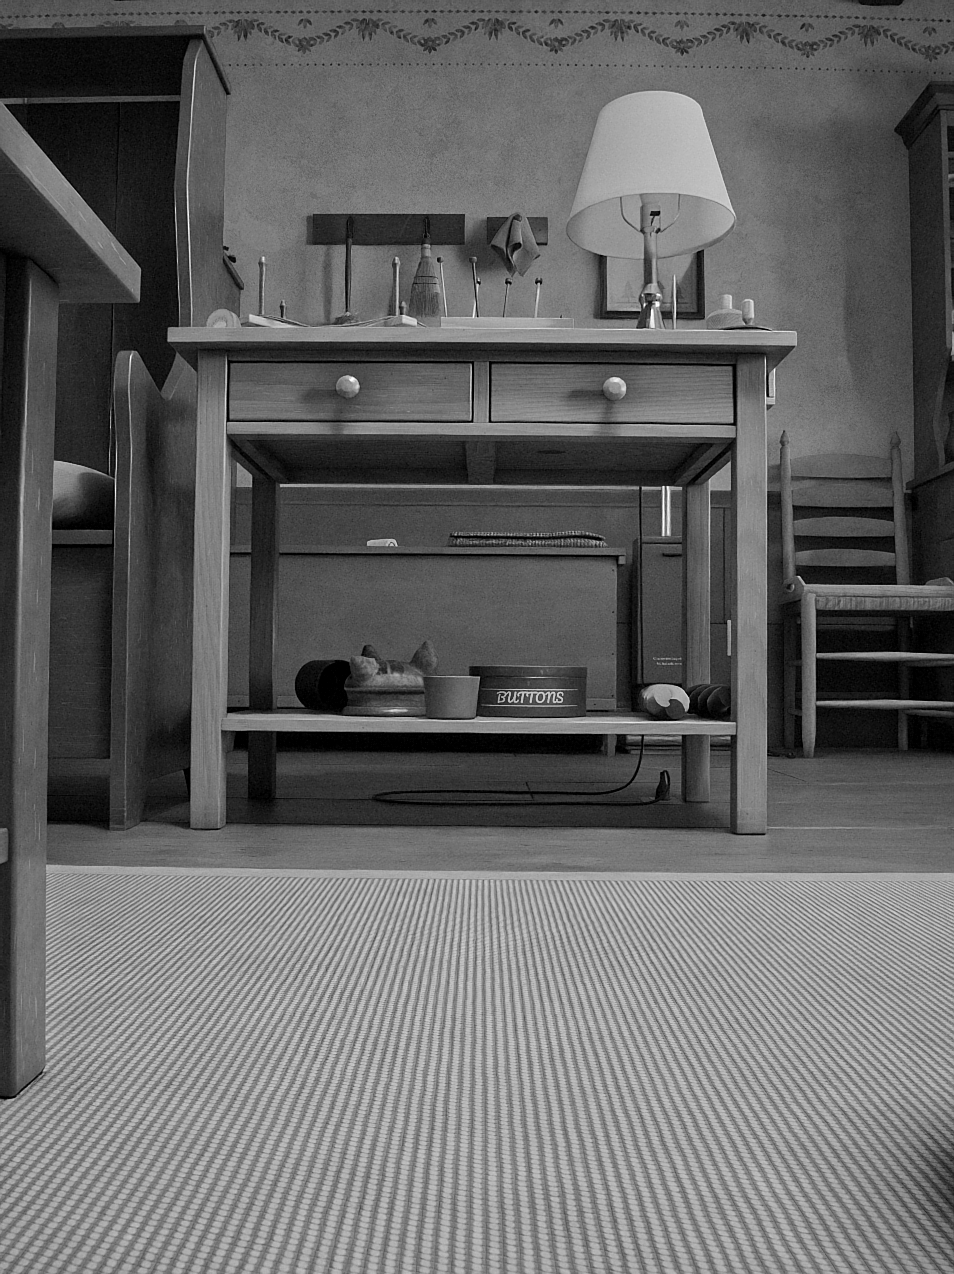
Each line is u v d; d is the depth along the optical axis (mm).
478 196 3670
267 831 1605
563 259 3661
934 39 3676
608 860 1379
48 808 1832
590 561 3129
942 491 3378
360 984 796
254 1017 715
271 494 2034
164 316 2123
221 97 2107
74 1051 643
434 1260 416
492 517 3635
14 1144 512
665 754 3253
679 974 828
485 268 3662
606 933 960
